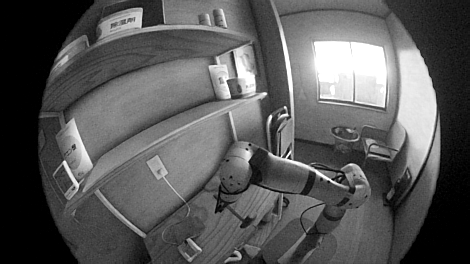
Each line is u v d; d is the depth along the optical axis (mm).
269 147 920
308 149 1989
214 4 507
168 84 504
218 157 851
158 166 531
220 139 838
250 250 763
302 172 220
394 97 677
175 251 380
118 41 119
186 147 652
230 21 660
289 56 1599
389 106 808
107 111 305
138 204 451
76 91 119
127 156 204
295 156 1914
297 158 1858
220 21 376
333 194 192
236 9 656
